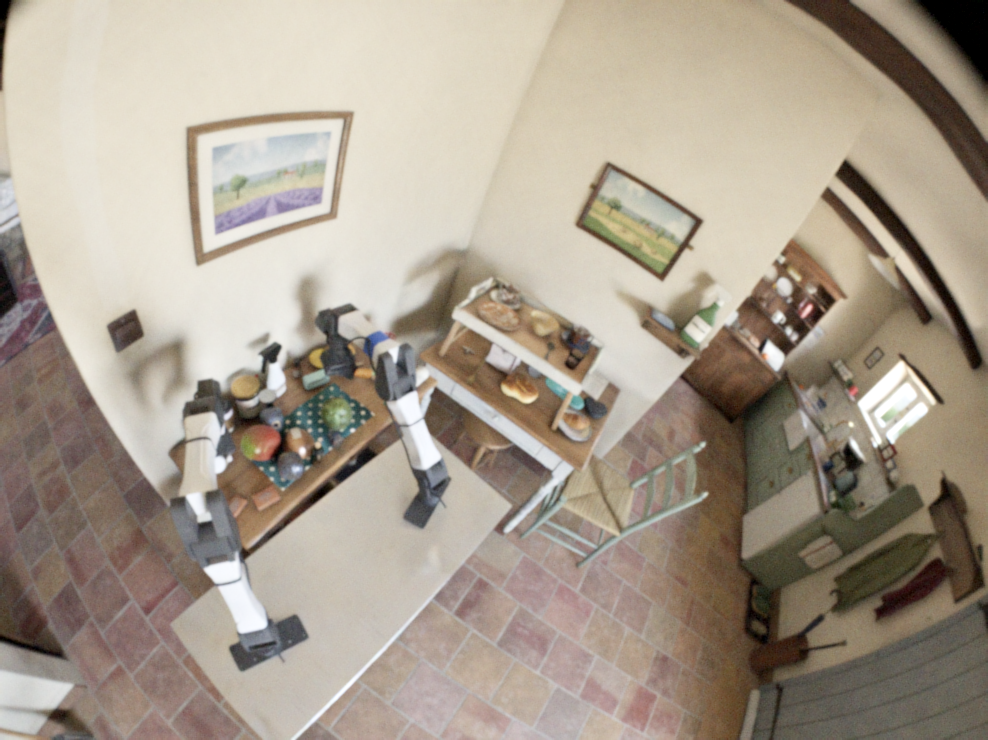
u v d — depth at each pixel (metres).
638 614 1.903
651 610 1.943
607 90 0.893
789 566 2.098
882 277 1.772
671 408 3.270
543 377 1.595
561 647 1.679
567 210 1.353
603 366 1.754
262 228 0.731
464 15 0.551
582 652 1.690
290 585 0.821
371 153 0.825
